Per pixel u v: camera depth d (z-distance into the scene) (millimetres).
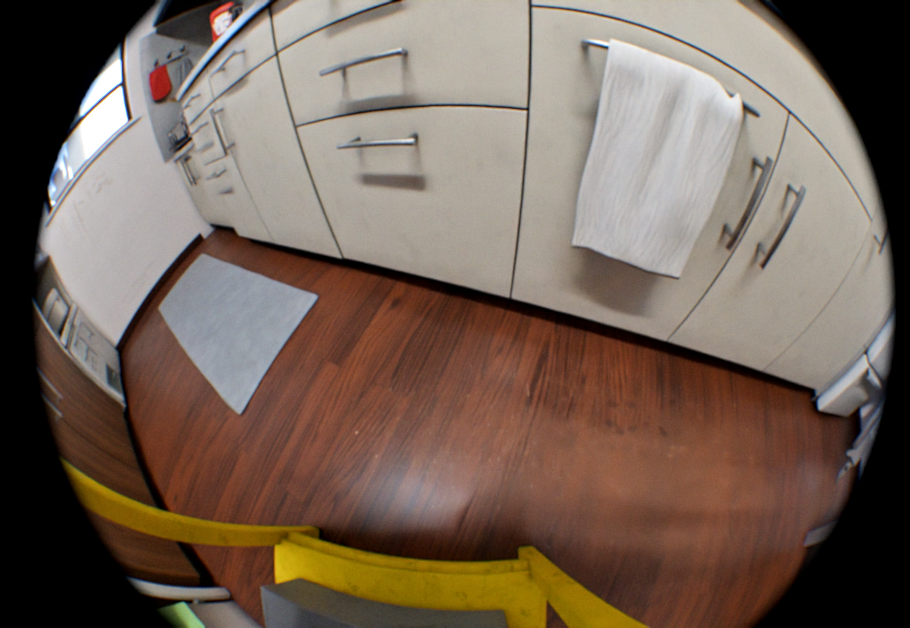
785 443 308
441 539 374
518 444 491
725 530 249
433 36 247
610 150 258
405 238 594
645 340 618
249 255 962
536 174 377
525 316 689
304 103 379
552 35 205
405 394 570
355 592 207
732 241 256
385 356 632
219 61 271
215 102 385
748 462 338
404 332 674
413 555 351
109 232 435
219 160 580
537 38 215
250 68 304
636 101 196
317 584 203
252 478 416
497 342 645
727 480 334
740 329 383
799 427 307
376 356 633
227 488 383
